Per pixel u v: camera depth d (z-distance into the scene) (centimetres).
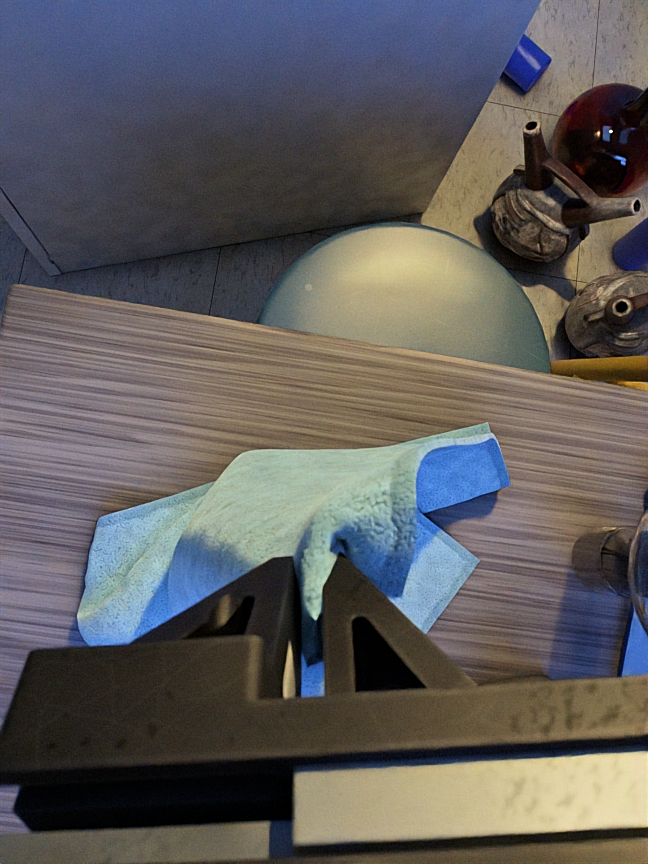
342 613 11.8
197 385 30.9
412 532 12.6
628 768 7.0
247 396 31.0
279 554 15.2
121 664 8.3
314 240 110.6
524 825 6.7
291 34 64.4
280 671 9.8
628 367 83.1
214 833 7.4
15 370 30.2
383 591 13.2
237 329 31.4
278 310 61.9
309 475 23.6
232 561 17.3
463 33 69.7
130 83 66.2
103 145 75.1
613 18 122.3
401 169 96.1
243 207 97.0
